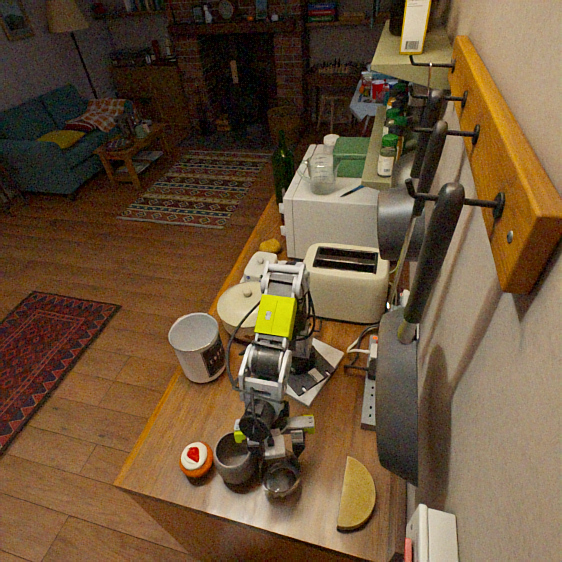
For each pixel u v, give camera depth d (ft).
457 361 1.471
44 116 12.534
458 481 1.260
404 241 1.783
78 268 9.603
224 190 12.260
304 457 2.767
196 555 4.140
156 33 15.796
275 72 15.548
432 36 3.089
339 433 2.886
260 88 15.112
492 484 0.970
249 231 10.367
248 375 2.228
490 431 1.031
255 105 15.156
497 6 1.561
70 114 13.500
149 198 12.188
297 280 2.286
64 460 5.852
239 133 16.184
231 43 15.229
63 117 13.206
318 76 13.595
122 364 7.188
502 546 0.866
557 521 0.661
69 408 6.540
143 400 6.562
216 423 3.016
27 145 11.096
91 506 5.322
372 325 3.536
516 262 0.831
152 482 2.705
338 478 2.641
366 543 2.343
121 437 6.073
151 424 3.047
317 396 3.138
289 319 2.222
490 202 0.978
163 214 11.350
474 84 1.491
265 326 2.234
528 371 0.848
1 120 11.317
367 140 4.267
